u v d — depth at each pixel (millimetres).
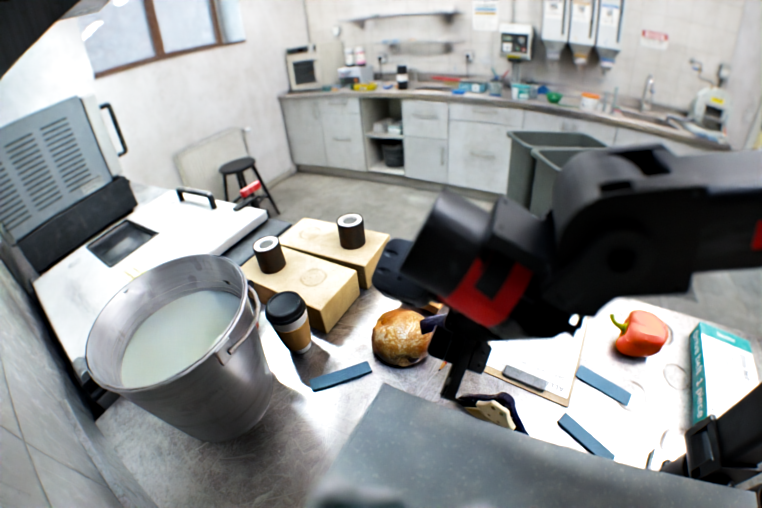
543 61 2209
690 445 230
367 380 481
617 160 135
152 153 2015
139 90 1761
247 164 2298
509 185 1592
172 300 449
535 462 212
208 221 826
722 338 393
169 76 1923
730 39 1302
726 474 178
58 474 190
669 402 371
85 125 812
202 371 296
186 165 2222
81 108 780
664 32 1570
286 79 2978
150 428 413
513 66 2257
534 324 174
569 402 408
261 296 611
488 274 168
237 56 2381
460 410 428
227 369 330
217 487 349
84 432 323
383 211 2653
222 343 305
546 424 391
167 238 777
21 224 696
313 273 595
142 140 1912
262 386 420
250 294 636
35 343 461
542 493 192
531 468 209
